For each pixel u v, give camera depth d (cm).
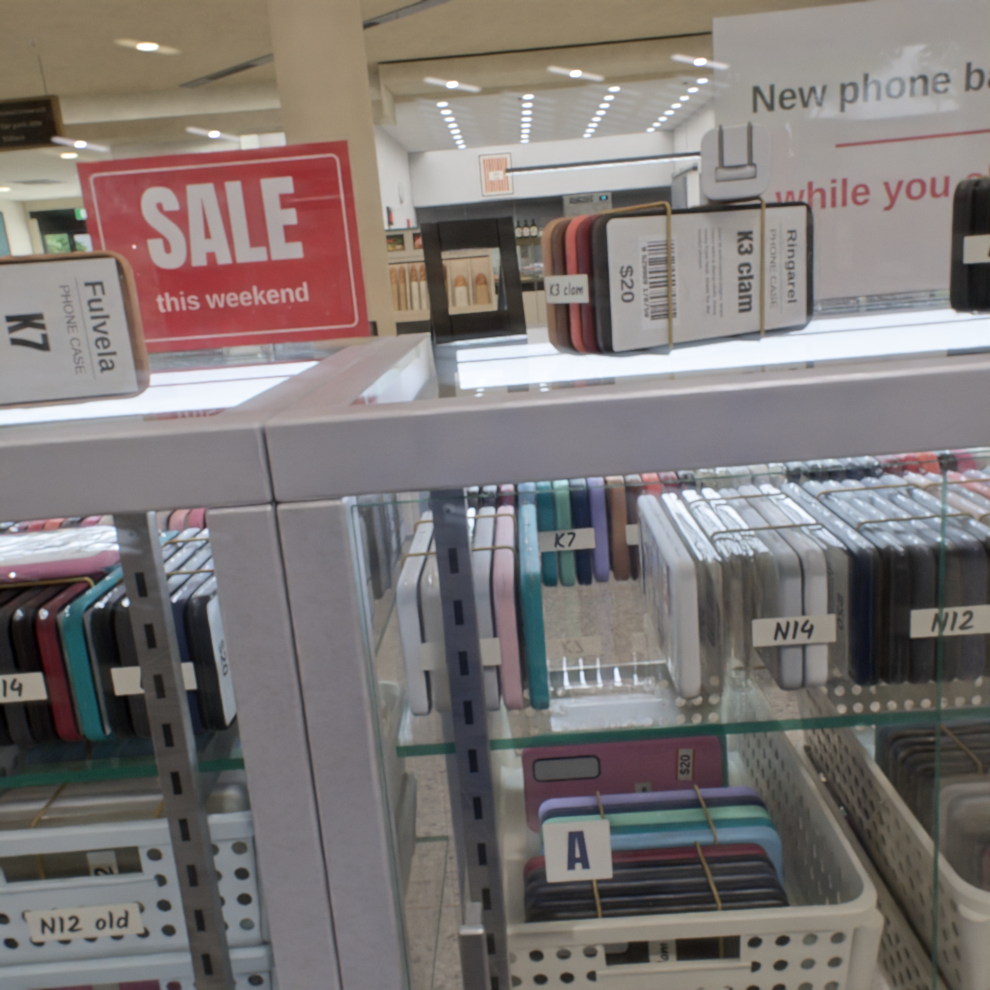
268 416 40.6
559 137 1552.7
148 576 43.4
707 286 52.2
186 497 39.6
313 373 56.4
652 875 56.9
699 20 943.3
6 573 50.9
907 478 59.1
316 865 43.7
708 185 50.2
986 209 52.7
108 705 48.1
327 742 42.3
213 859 47.8
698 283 51.9
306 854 43.6
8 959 52.9
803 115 72.1
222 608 40.8
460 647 44.2
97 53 884.8
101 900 51.6
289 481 39.4
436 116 1231.5
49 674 47.8
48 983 52.4
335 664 41.4
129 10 757.5
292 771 42.6
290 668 41.5
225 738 52.7
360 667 41.4
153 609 43.8
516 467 39.2
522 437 38.9
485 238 70.7
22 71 935.1
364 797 42.9
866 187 73.2
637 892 55.7
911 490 55.8
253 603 40.7
